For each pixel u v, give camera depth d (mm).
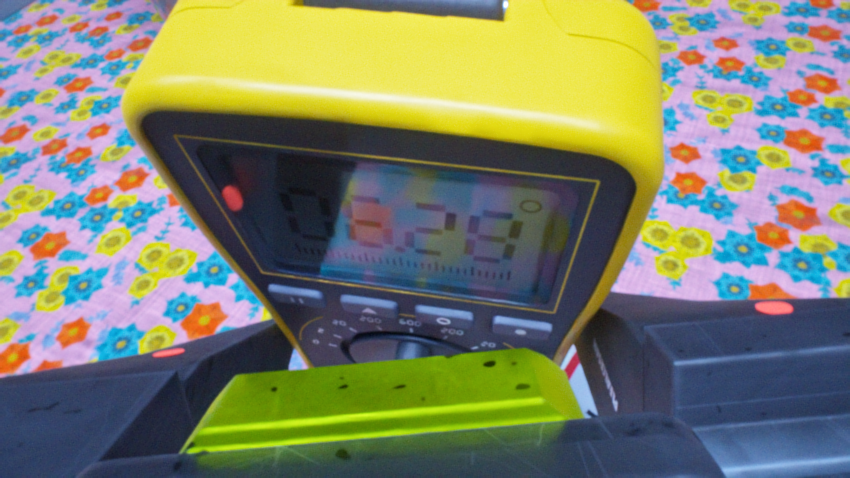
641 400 87
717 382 73
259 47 68
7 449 69
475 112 62
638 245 313
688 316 90
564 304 97
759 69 402
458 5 71
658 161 64
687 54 420
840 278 288
